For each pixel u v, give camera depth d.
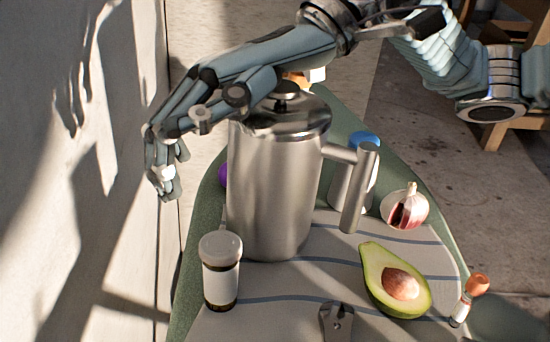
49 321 0.458
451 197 2.072
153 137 0.382
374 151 0.424
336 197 0.596
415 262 0.539
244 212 0.475
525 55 0.585
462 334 0.462
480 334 0.150
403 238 0.571
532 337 0.144
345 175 0.573
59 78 0.446
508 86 0.581
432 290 0.506
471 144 2.474
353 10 0.403
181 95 0.382
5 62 0.348
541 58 0.565
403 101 2.842
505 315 0.147
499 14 4.217
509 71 0.586
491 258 1.771
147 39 0.795
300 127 0.408
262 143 0.414
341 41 0.405
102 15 0.558
